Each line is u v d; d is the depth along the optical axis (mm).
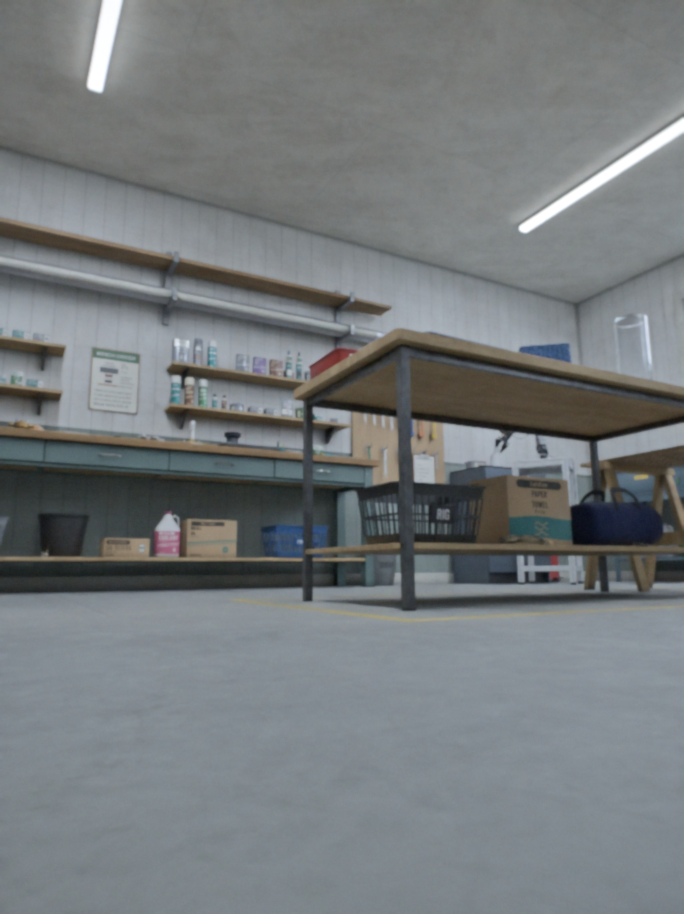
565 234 5337
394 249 5569
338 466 4433
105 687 668
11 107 3836
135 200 4587
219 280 4728
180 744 447
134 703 586
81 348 4242
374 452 5201
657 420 3045
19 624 1473
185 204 4770
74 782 368
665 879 249
